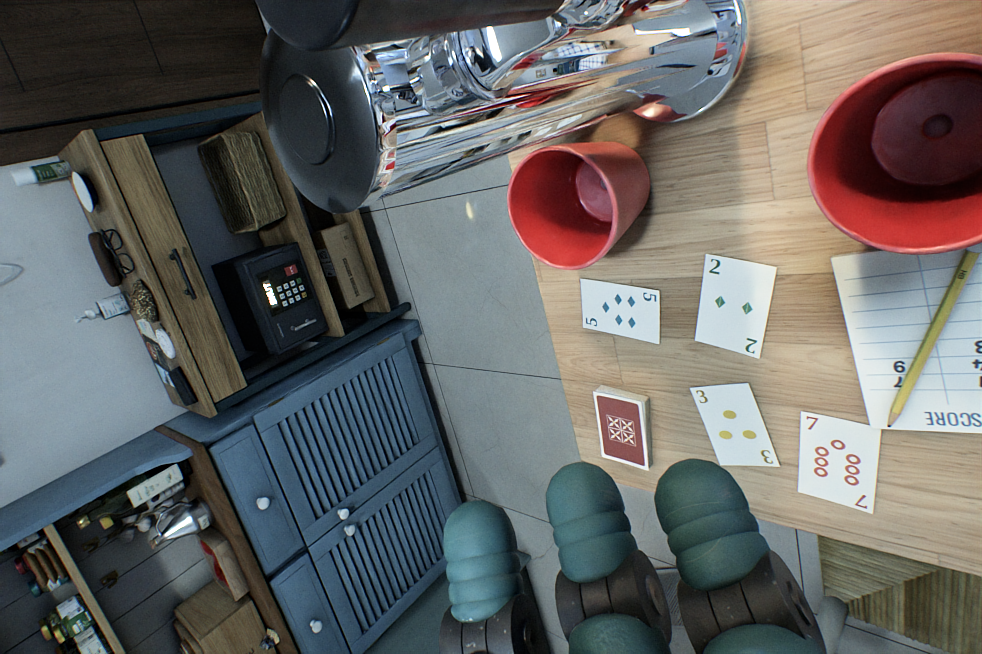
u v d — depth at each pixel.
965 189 0.356
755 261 0.481
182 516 1.631
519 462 2.038
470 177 1.665
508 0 0.116
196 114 1.559
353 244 1.988
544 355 1.746
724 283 0.505
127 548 1.727
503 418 2.002
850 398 0.472
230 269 1.794
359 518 1.917
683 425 0.595
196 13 1.863
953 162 0.366
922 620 0.807
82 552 1.645
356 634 1.916
